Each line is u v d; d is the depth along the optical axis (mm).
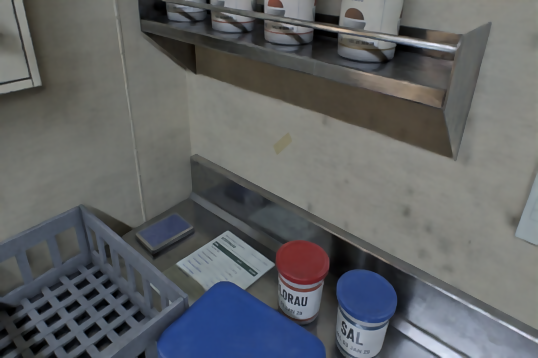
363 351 579
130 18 730
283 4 521
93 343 604
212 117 859
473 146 511
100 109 735
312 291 619
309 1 527
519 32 440
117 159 796
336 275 726
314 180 716
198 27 644
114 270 693
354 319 559
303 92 670
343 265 706
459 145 517
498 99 475
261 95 739
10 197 653
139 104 800
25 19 527
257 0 675
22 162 652
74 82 682
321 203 722
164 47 763
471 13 465
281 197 790
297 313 638
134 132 808
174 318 529
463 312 574
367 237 675
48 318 653
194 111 897
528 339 522
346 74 459
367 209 656
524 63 446
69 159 716
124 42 734
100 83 720
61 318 644
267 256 795
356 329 564
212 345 494
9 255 634
